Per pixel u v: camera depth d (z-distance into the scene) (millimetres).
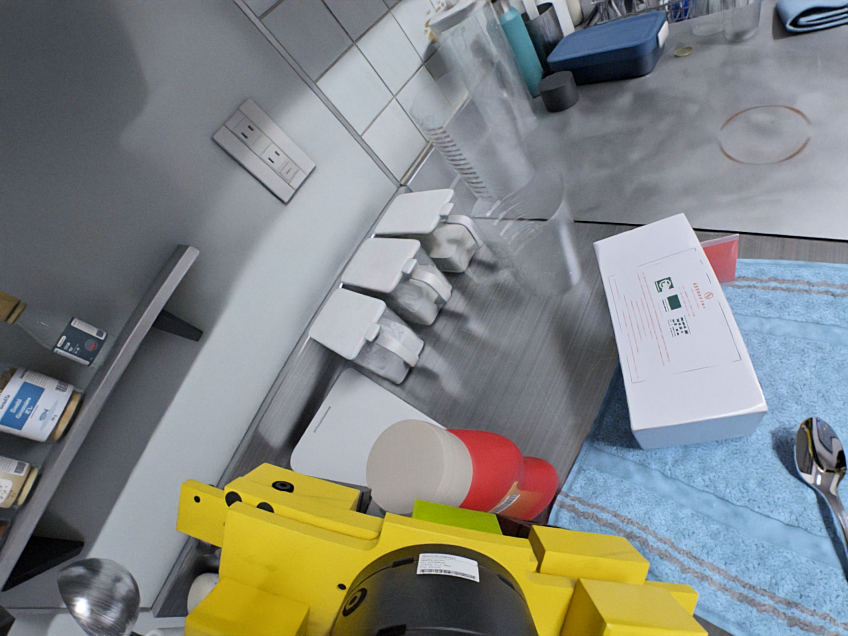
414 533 93
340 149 469
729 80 385
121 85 278
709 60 423
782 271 255
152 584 390
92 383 295
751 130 335
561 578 95
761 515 194
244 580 94
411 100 529
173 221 346
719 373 192
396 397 422
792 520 183
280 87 388
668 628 70
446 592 70
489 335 414
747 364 183
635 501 243
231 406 437
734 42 411
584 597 83
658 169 387
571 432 306
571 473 284
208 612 79
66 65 244
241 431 453
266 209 418
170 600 393
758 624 168
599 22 623
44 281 272
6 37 211
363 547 95
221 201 377
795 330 231
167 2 283
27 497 264
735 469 216
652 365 222
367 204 523
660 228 262
